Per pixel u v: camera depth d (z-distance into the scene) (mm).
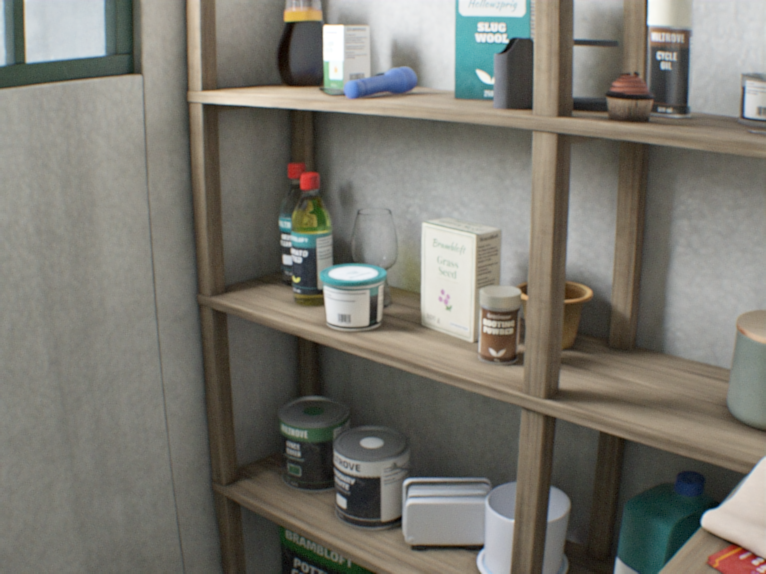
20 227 1473
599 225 1504
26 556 1584
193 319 1806
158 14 1598
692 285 1410
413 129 1727
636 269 1436
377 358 1482
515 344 1415
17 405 1526
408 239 1797
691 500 1301
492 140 1612
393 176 1787
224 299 1748
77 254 1572
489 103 1353
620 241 1437
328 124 1875
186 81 1680
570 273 1564
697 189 1369
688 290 1417
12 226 1460
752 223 1317
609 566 1574
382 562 1609
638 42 1335
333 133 1871
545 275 1235
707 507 1297
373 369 1943
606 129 1119
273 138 1876
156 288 1722
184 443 1844
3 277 1464
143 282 1696
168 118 1666
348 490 1708
